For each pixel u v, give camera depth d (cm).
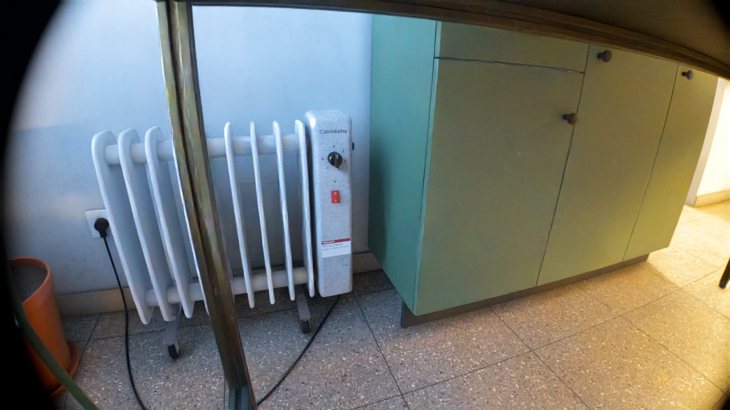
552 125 81.1
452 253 85.0
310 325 98.1
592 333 97.7
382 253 108.1
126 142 66.5
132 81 78.5
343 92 99.5
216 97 87.6
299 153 83.1
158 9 31.4
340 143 80.8
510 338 95.9
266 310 103.2
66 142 77.1
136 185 70.8
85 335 85.6
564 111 80.9
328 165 81.7
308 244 88.3
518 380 81.9
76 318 91.3
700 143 111.8
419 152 75.8
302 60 92.0
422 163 75.0
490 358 88.8
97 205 85.7
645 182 105.6
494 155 78.0
